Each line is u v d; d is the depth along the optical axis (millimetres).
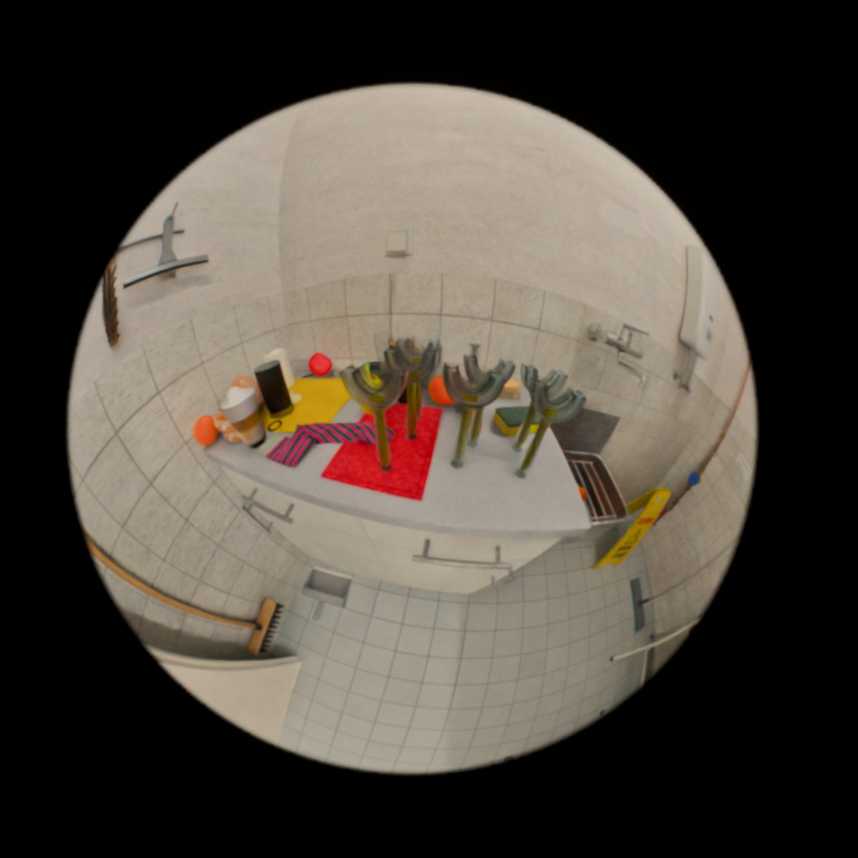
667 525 475
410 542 340
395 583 745
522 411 404
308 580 768
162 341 177
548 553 873
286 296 542
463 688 343
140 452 151
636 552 646
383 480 298
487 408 471
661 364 350
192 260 149
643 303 277
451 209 322
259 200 218
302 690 256
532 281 405
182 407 276
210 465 376
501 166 178
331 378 622
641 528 524
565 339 471
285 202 296
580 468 736
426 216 348
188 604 159
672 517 451
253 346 486
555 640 443
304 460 330
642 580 457
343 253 445
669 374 346
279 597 588
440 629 623
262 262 391
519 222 300
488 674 388
